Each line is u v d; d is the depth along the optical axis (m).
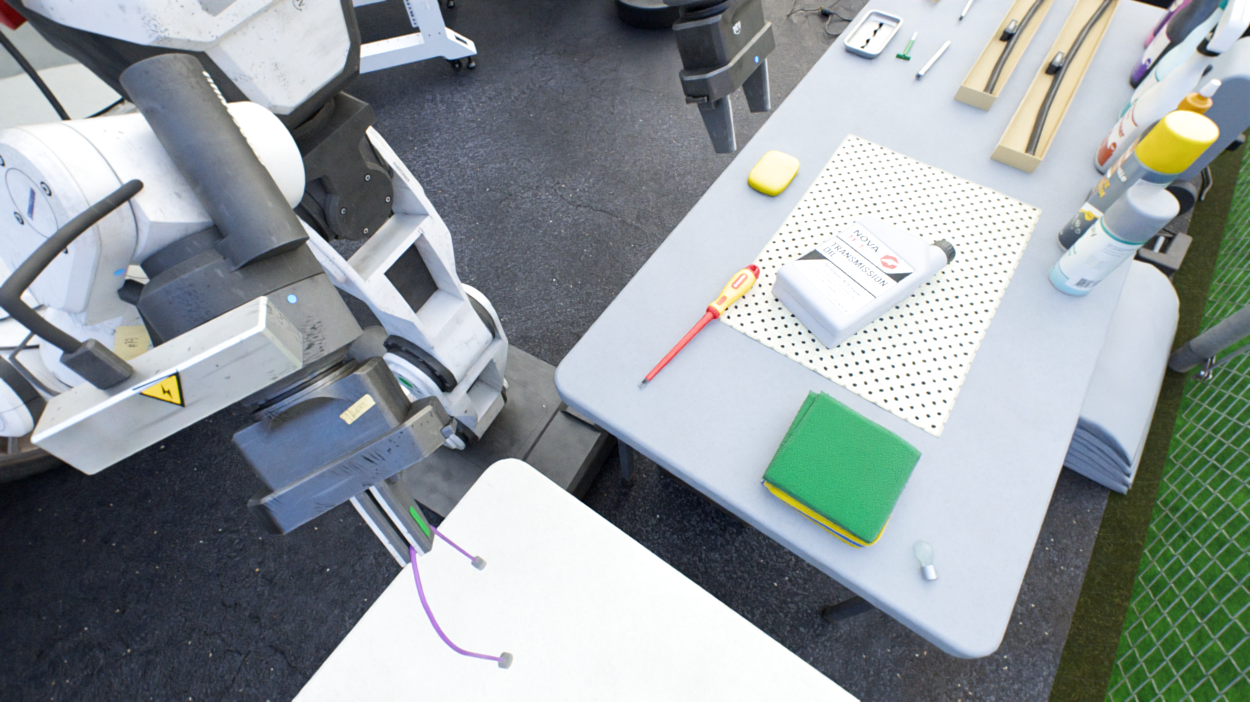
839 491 0.713
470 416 1.172
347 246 1.968
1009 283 0.918
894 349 0.862
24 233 0.280
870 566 0.712
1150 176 0.796
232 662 1.340
